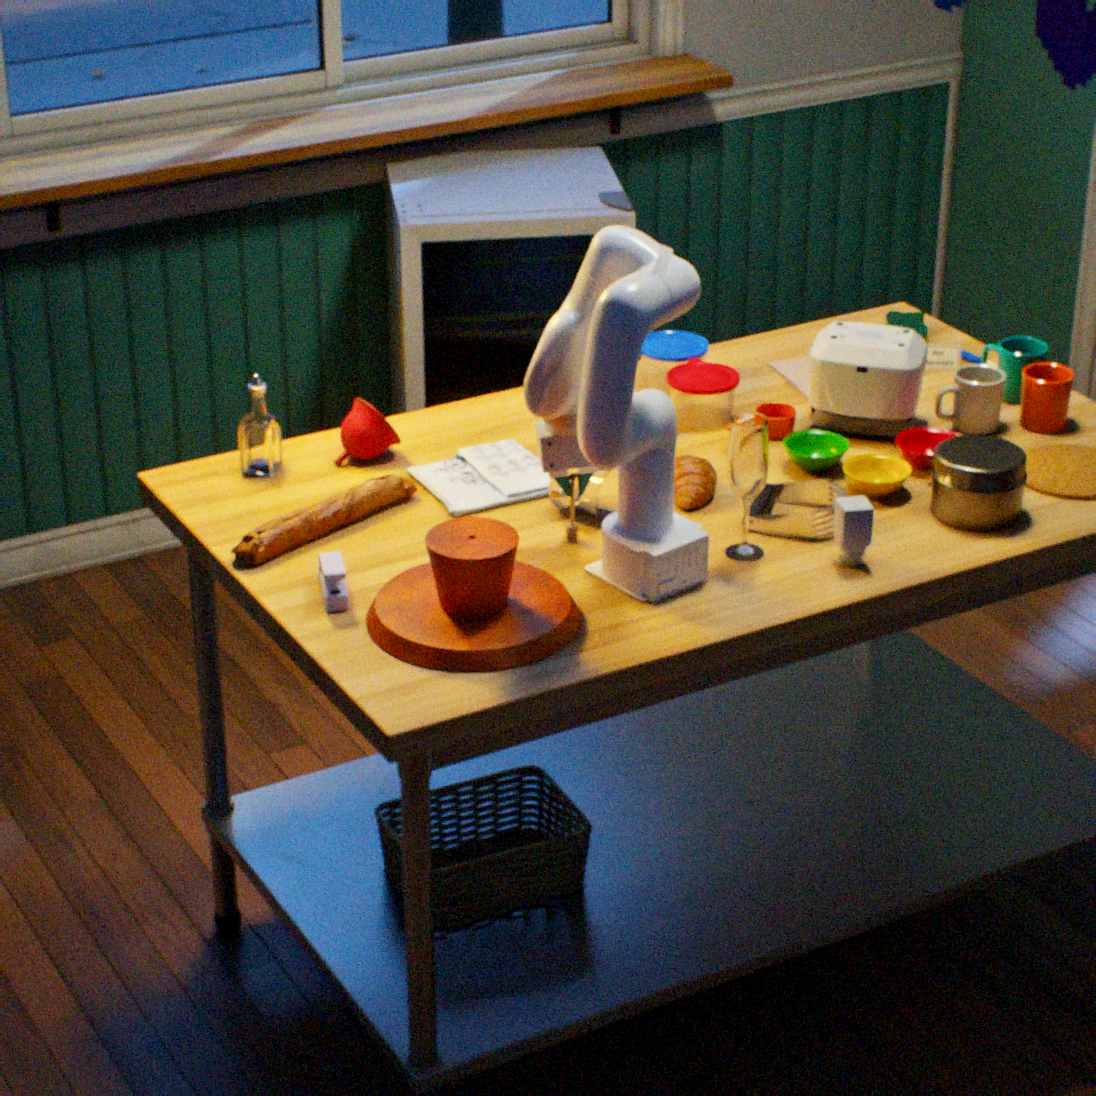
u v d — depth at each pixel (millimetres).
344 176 5216
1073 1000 3923
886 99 5886
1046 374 3883
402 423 3894
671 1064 3780
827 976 3981
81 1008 3909
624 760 4115
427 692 3127
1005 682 4843
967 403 3826
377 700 3109
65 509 5215
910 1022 3873
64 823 4390
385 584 3337
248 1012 3897
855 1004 3915
